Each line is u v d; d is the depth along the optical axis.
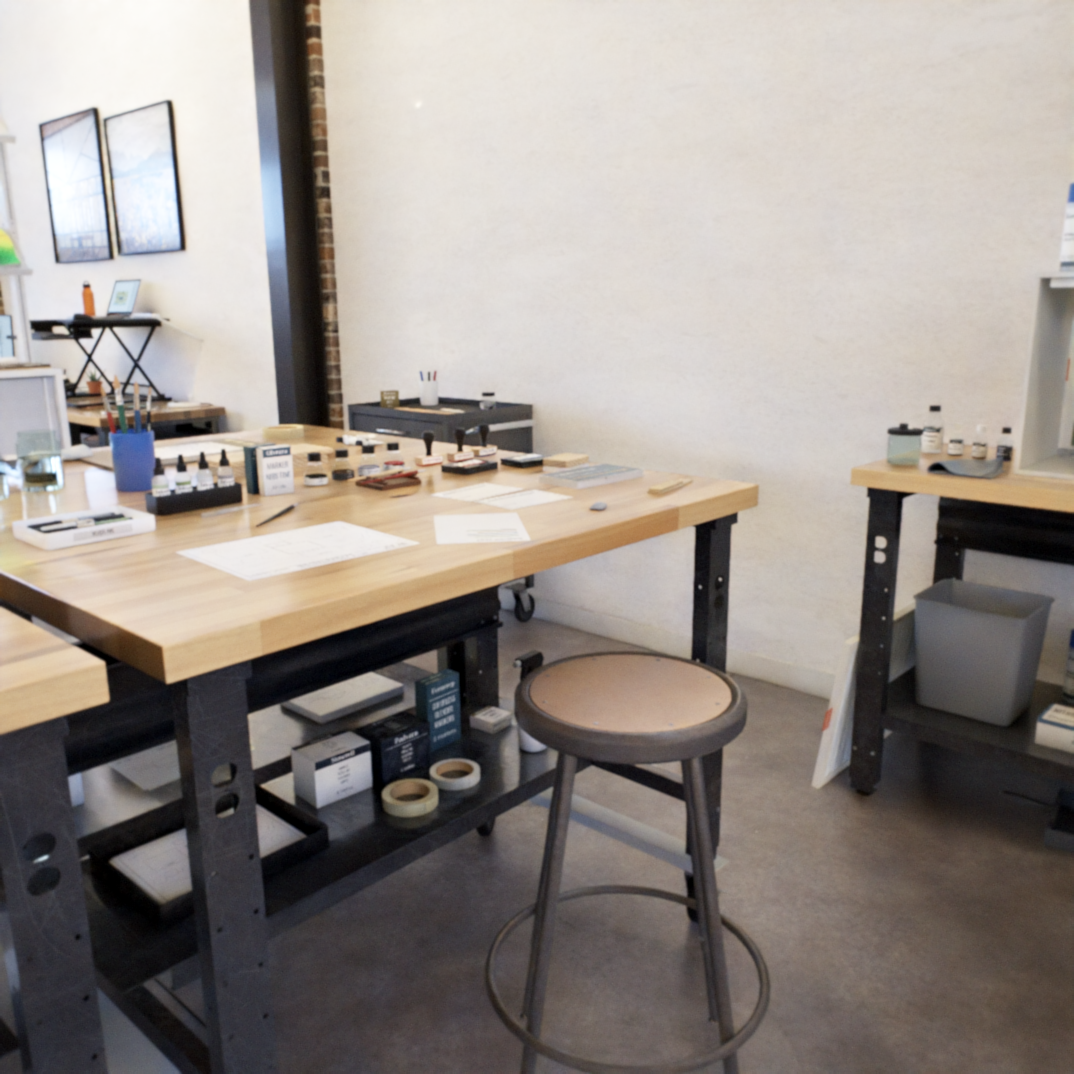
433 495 1.816
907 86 2.798
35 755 0.986
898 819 2.550
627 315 3.605
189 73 5.264
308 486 1.922
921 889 2.248
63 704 0.964
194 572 1.313
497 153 3.890
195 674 1.066
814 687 3.344
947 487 2.332
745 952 2.037
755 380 3.297
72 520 1.555
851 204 2.969
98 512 1.607
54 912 1.026
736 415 3.371
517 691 1.507
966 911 2.166
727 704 1.446
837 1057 1.753
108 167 5.986
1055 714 2.408
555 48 3.606
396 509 1.700
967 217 2.753
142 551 1.428
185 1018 1.865
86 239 6.391
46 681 0.948
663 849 2.084
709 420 3.448
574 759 1.430
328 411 4.872
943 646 2.558
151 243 5.830
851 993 1.914
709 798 2.019
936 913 2.160
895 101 2.828
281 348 4.724
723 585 1.928
